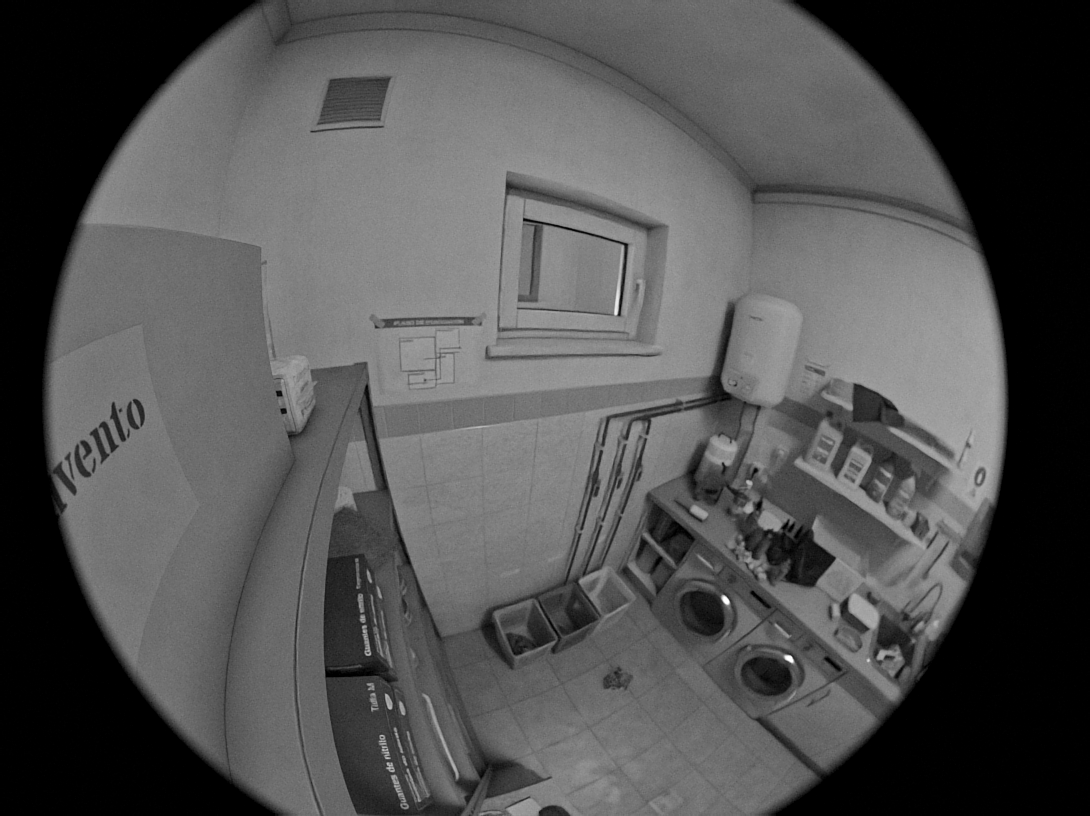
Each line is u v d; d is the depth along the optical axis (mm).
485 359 806
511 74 458
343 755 98
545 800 196
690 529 1231
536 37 370
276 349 536
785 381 1005
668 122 693
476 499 991
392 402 733
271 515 174
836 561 617
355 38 215
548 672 1158
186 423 87
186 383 88
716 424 1643
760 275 1194
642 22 229
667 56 349
